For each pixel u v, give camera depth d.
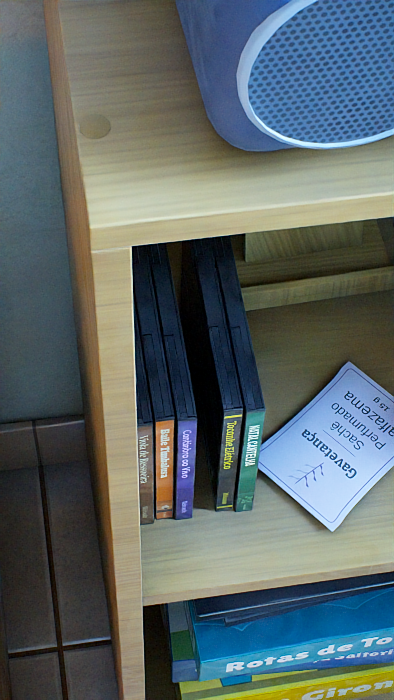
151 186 0.489
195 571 0.802
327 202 0.488
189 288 0.814
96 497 1.075
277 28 0.421
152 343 0.736
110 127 0.502
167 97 0.511
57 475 1.314
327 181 0.492
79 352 1.044
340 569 0.805
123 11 0.533
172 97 0.511
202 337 0.775
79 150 0.497
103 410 0.592
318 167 0.495
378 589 0.993
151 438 0.724
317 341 0.886
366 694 1.125
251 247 0.900
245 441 0.744
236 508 0.817
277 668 1.071
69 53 0.521
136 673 0.899
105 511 0.786
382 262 0.910
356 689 1.108
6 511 1.293
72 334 1.144
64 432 1.268
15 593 1.251
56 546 1.276
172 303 0.750
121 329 0.539
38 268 1.056
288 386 0.869
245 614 0.984
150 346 0.735
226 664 0.991
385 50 0.442
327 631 0.991
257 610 0.983
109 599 1.041
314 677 1.080
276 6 0.418
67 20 0.530
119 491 0.662
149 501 0.790
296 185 0.490
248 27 0.427
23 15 0.831
